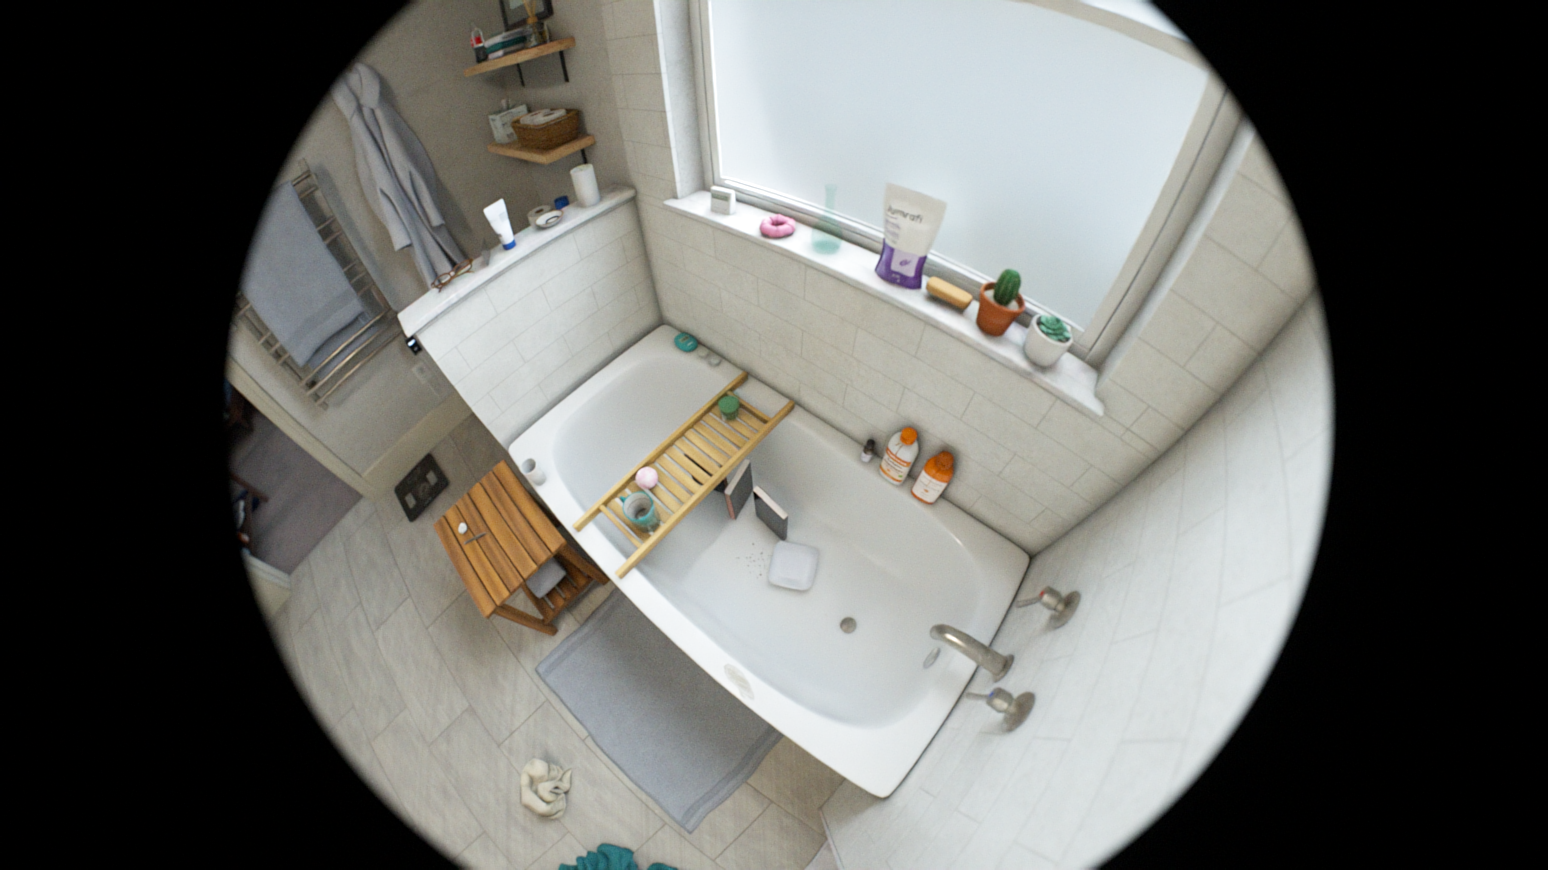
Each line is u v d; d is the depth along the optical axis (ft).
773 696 2.790
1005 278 2.144
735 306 4.041
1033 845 0.878
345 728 3.017
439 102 3.439
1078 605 2.006
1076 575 2.291
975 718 2.207
